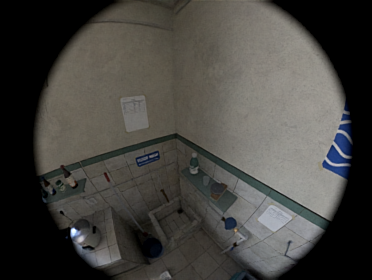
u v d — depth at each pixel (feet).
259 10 0.641
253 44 0.987
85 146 1.900
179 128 3.373
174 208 4.968
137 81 2.254
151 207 4.160
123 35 1.505
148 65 2.247
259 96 1.228
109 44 1.424
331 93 0.485
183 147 3.459
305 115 0.813
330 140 0.604
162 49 2.259
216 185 2.133
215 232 3.371
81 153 1.860
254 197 1.665
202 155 2.699
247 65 1.193
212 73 1.733
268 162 1.362
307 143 0.856
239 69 1.313
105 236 1.811
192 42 1.810
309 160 0.856
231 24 1.050
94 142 2.043
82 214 2.056
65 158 1.562
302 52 0.575
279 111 1.069
